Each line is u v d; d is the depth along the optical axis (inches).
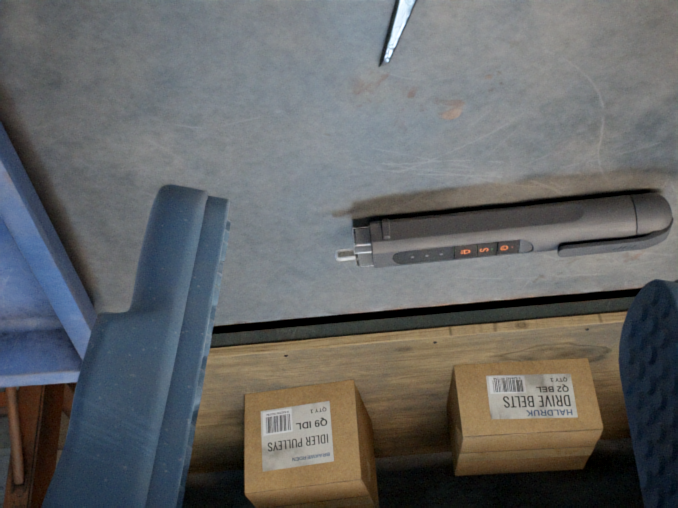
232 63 15.30
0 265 19.38
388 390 86.17
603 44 15.45
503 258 20.56
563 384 81.57
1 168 14.92
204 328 5.11
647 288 6.37
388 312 92.68
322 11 14.51
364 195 18.40
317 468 80.35
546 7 14.72
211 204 5.72
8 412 85.47
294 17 14.58
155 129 16.49
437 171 17.92
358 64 15.48
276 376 82.55
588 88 16.29
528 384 81.59
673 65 15.96
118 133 16.53
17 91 15.56
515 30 15.07
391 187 18.24
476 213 18.68
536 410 80.38
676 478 5.60
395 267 20.61
